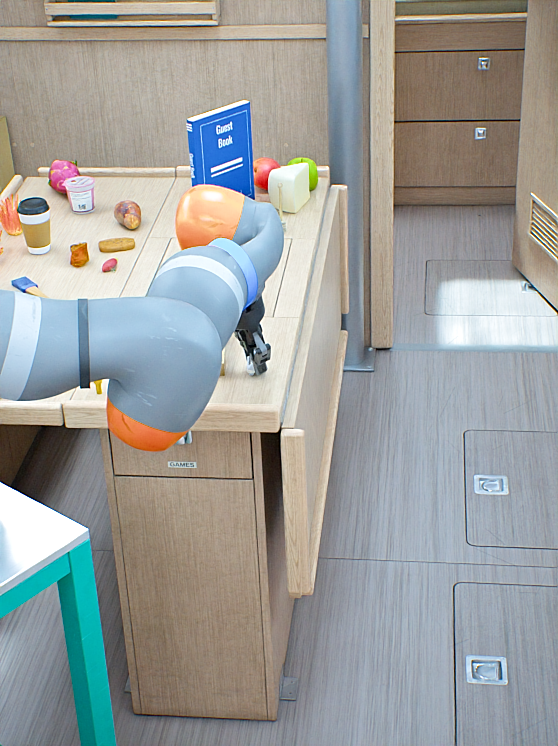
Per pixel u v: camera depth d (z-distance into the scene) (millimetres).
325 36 3406
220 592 2429
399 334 3923
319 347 2646
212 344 1689
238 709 2568
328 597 2887
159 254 2750
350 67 3334
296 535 2269
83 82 3553
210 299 1838
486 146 4618
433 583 2913
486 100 4538
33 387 1650
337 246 3084
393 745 2507
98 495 3266
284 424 2192
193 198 2018
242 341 2225
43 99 3591
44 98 3589
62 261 2741
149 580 2434
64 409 2195
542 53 3821
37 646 2795
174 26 3442
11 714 2627
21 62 3547
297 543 2277
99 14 3389
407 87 4546
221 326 1852
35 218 2724
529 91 3947
